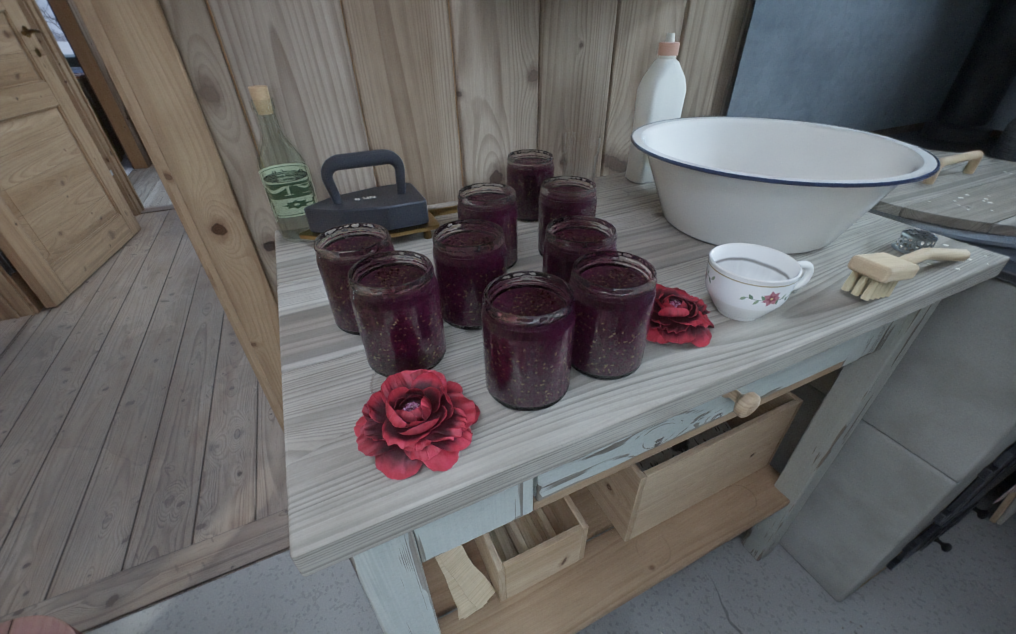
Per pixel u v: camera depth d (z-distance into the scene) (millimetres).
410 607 403
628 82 794
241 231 628
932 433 693
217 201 596
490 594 721
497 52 668
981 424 634
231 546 1045
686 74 837
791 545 1011
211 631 905
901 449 742
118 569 1009
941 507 784
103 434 1339
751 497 888
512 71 692
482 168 755
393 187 625
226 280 654
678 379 371
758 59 867
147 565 1010
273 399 811
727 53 853
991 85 1060
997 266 547
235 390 1494
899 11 970
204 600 954
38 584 983
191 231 613
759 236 536
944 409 670
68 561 1025
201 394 1479
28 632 546
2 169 1768
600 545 809
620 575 766
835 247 579
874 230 624
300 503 278
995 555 1021
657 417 358
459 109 689
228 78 547
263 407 1427
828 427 765
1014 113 1122
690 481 797
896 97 1128
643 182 801
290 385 368
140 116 527
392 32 597
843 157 644
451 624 706
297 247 591
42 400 1461
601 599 734
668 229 632
